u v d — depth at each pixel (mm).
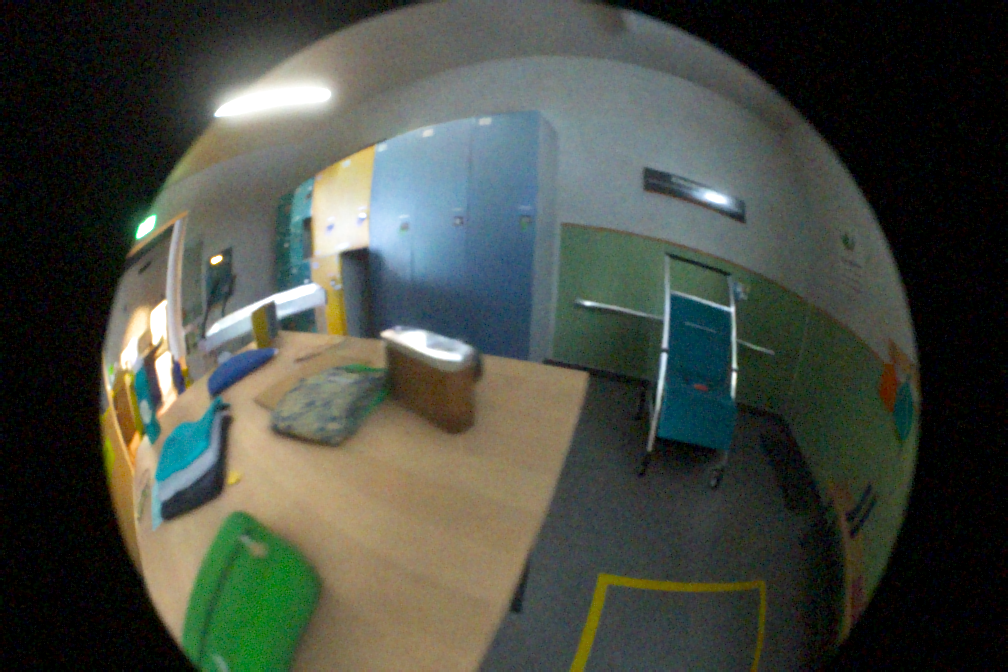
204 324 836
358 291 2305
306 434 272
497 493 244
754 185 1023
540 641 719
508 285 1659
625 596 845
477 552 194
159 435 204
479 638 137
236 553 96
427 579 171
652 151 1282
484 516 222
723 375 1321
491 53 854
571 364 2307
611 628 739
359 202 1638
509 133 1165
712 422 1167
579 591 883
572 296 2055
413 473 257
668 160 1275
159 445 186
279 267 2202
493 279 1669
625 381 2216
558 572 957
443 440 299
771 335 1562
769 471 1318
